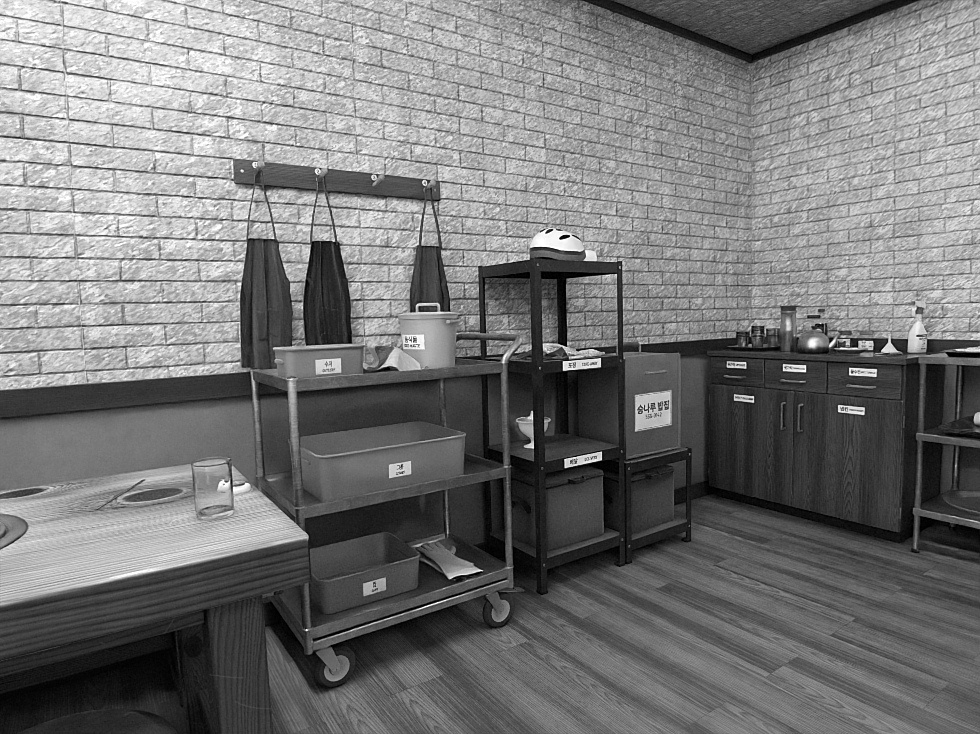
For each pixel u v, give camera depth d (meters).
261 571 0.975
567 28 2.773
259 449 1.984
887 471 2.671
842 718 1.558
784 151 3.451
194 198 1.951
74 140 1.752
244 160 2.007
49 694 1.742
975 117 2.687
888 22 2.947
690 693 1.695
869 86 3.047
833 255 3.271
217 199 1.991
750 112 3.595
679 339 3.332
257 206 2.057
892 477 2.655
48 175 1.721
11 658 0.794
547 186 2.757
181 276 1.937
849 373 2.781
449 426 2.534
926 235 2.893
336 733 1.569
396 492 1.808
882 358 2.648
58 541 1.002
